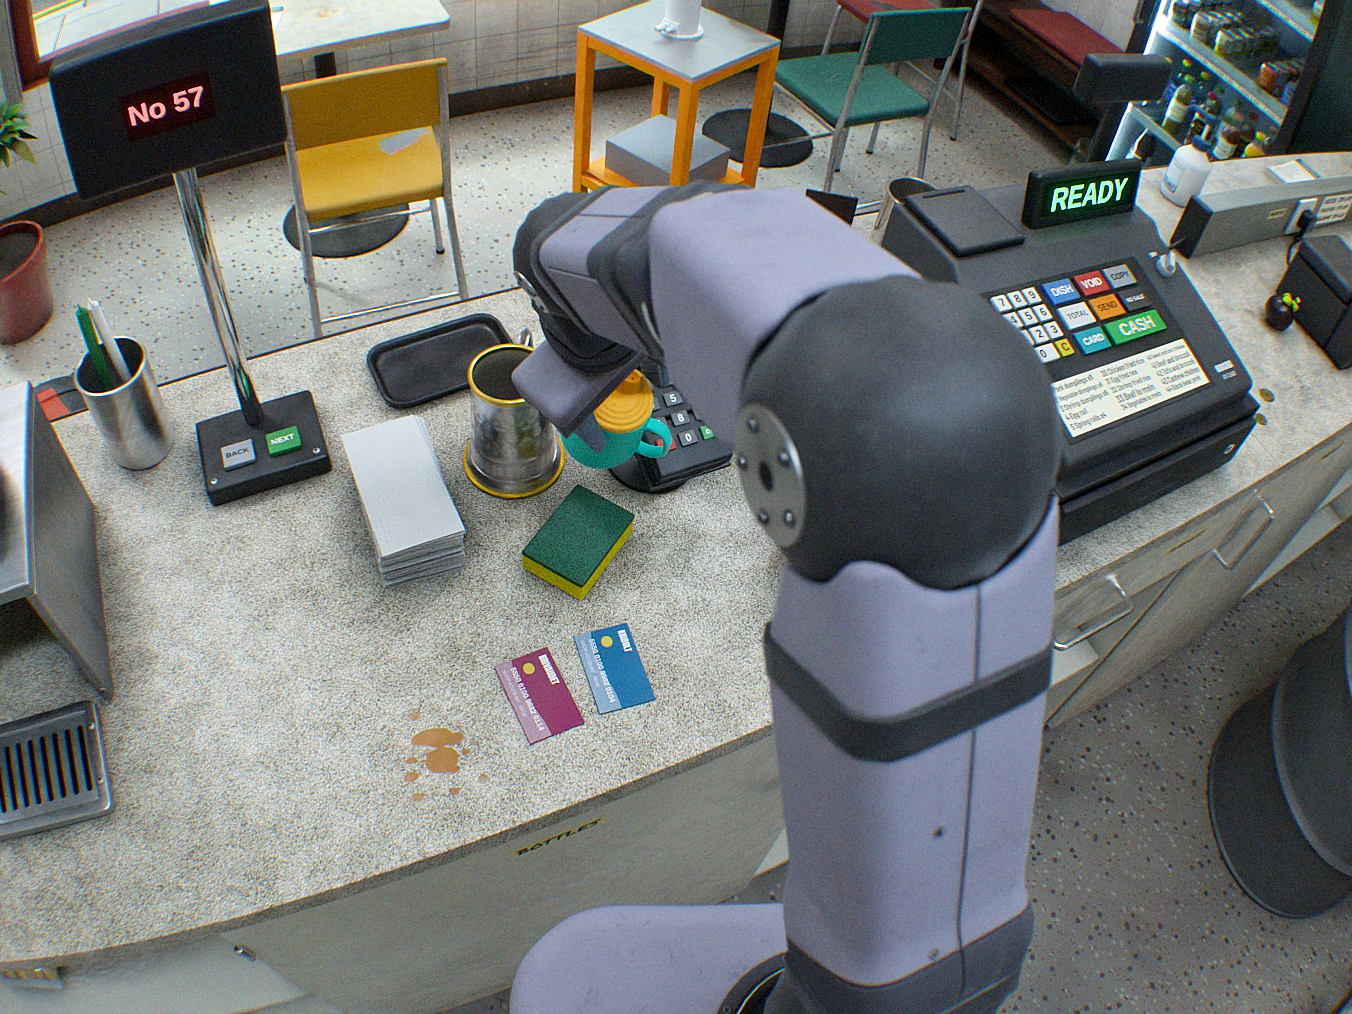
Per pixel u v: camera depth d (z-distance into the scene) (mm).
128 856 694
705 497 1012
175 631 844
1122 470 954
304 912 738
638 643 893
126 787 735
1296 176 1723
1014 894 303
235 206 2809
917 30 2323
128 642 828
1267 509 1204
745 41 2459
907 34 2320
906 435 220
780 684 291
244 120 716
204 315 2476
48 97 2372
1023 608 255
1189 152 1481
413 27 2131
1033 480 232
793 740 298
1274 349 1308
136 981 1005
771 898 1642
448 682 847
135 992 993
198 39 640
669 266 307
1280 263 1486
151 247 2656
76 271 2567
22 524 668
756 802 1070
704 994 487
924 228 1021
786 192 327
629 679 866
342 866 725
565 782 797
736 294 272
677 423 923
